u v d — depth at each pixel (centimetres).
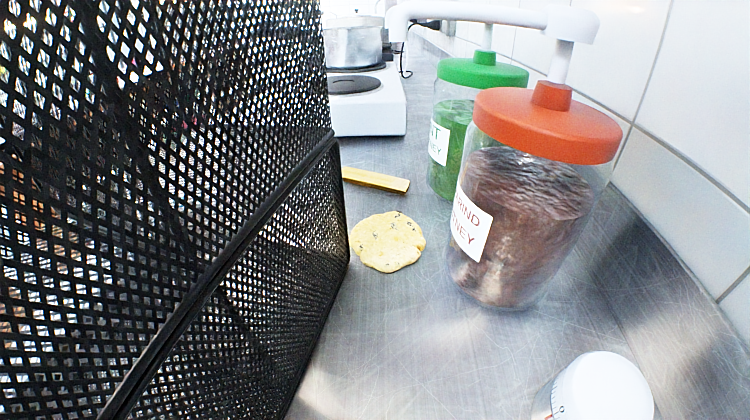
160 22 5.9
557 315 22.6
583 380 12.8
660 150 17.1
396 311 24.1
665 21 14.2
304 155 15.9
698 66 12.5
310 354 20.7
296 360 18.7
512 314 23.1
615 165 22.5
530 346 20.6
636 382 11.9
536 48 34.7
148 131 6.5
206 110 8.5
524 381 18.4
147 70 153.5
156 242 7.4
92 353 5.3
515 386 18.2
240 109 10.1
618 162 22.1
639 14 16.5
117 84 5.7
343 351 21.3
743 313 10.0
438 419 17.0
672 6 13.2
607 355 13.7
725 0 9.1
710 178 12.8
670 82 15.2
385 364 20.4
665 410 13.9
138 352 6.8
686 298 14.1
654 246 17.5
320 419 17.2
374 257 27.8
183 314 8.4
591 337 20.5
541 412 14.9
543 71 33.8
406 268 27.8
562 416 12.7
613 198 22.4
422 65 111.9
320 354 21.1
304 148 15.8
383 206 35.7
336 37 59.8
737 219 10.9
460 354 20.7
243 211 11.4
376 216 32.7
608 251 23.0
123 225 6.2
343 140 51.6
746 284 10.0
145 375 6.9
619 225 21.6
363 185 39.3
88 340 5.2
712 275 12.5
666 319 15.7
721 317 11.2
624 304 20.4
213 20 7.7
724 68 10.6
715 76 11.3
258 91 10.9
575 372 13.4
